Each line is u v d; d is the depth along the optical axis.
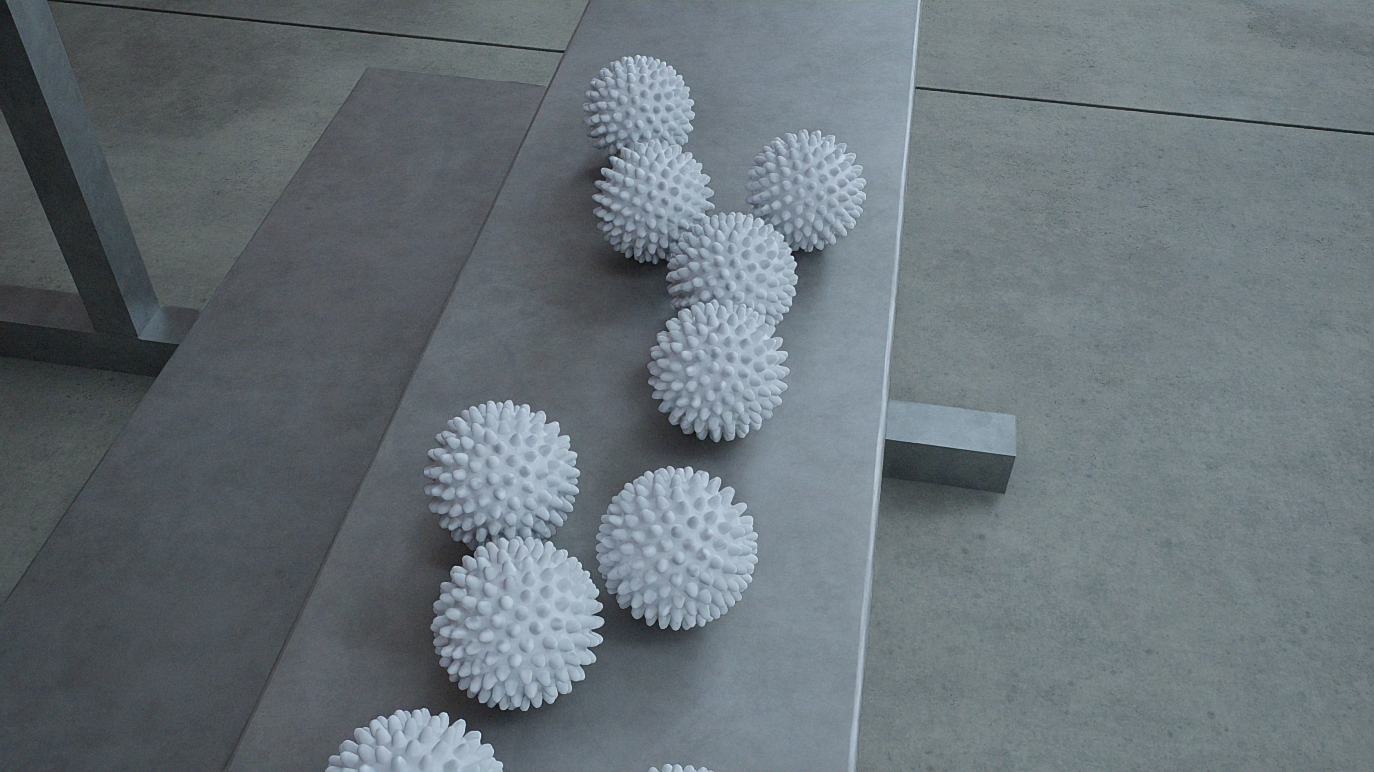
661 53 0.903
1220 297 1.337
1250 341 1.288
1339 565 1.086
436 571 0.575
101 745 0.732
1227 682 1.002
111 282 1.155
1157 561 1.087
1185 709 0.984
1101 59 1.681
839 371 0.672
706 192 0.705
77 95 1.060
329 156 1.155
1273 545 1.101
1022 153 1.523
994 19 1.754
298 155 1.502
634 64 0.772
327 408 0.927
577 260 0.736
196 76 1.625
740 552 0.520
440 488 0.550
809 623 0.558
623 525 0.527
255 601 0.805
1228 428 1.200
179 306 1.307
